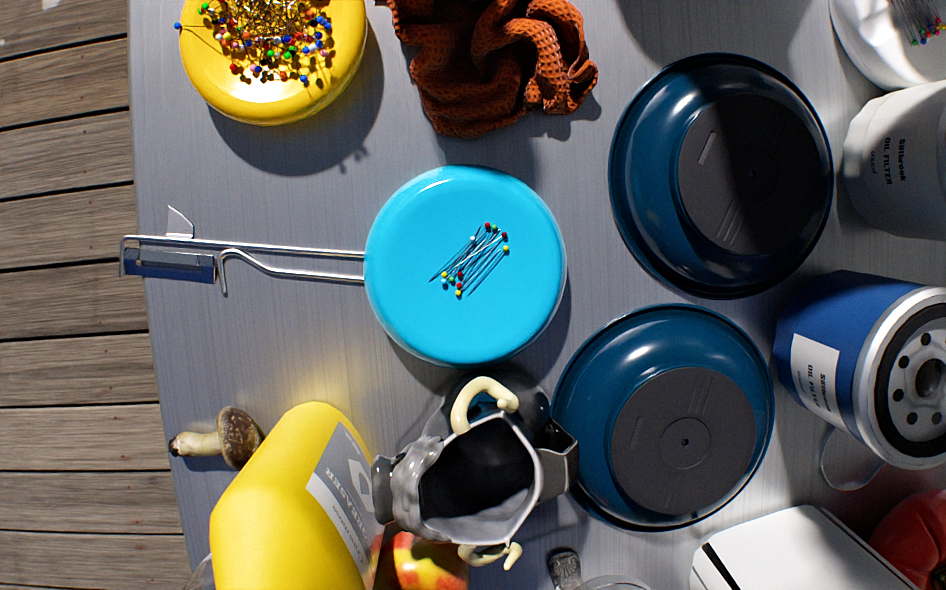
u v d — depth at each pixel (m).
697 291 0.406
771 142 0.357
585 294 0.404
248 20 0.346
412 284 0.364
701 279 0.390
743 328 0.414
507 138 0.389
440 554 0.376
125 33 1.177
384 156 0.386
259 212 0.386
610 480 0.393
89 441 1.284
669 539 0.431
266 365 0.399
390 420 0.408
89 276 1.237
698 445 0.380
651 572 0.434
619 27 0.383
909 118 0.320
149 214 0.382
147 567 1.330
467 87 0.363
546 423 0.368
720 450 0.381
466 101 0.369
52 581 1.323
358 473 0.364
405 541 0.381
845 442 0.430
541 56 0.352
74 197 1.213
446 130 0.374
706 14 0.385
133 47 0.367
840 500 0.436
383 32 0.376
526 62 0.375
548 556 0.427
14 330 1.241
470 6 0.369
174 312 0.391
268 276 0.392
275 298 0.394
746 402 0.378
